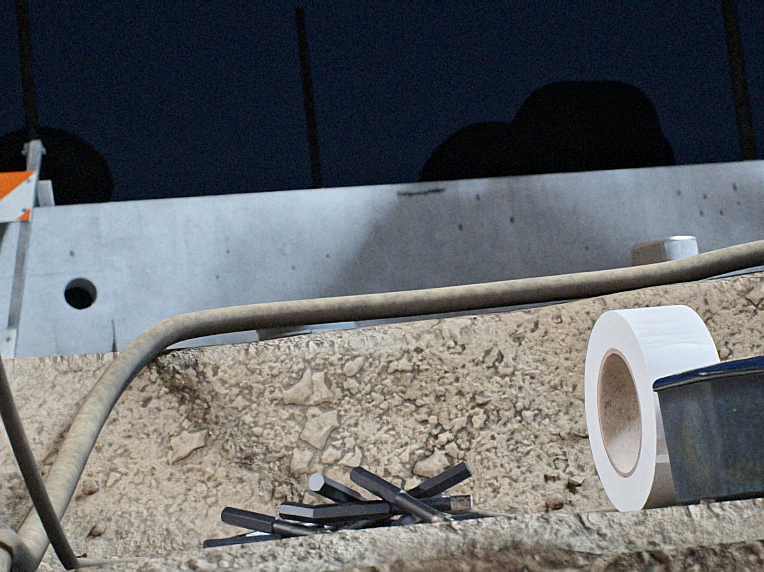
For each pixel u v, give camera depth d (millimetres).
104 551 1176
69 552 790
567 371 1258
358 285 6847
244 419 1229
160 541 1182
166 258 6728
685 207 7190
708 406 878
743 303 1286
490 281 6955
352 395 1240
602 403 1102
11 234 6636
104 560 950
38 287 6608
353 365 1249
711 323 1276
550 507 1201
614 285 1301
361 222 6910
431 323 1274
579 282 1298
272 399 1236
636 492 1051
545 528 766
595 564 760
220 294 6735
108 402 1172
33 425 1221
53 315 6594
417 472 1212
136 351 1222
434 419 1234
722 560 767
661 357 1026
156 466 1216
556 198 7091
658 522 778
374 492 916
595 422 1109
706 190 7226
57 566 1162
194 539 1183
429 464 1216
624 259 7085
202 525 1191
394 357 1253
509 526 768
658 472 1023
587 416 1122
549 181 7103
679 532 774
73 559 798
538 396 1246
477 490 1210
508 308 6939
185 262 6738
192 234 6769
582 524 775
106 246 6694
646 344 1030
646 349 1027
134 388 1242
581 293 1300
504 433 1232
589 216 7100
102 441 1222
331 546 759
